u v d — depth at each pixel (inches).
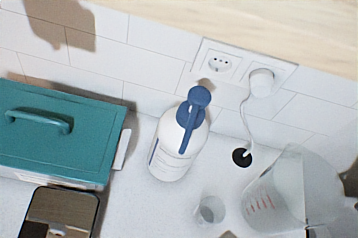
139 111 25.66
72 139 19.53
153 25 17.38
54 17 18.08
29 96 20.32
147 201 22.27
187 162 20.01
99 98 24.93
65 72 22.63
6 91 20.11
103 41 19.16
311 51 6.88
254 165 25.88
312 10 6.95
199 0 6.24
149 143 24.62
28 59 22.00
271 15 6.50
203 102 15.57
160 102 23.98
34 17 18.33
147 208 22.02
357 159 27.17
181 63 19.70
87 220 18.85
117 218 21.21
